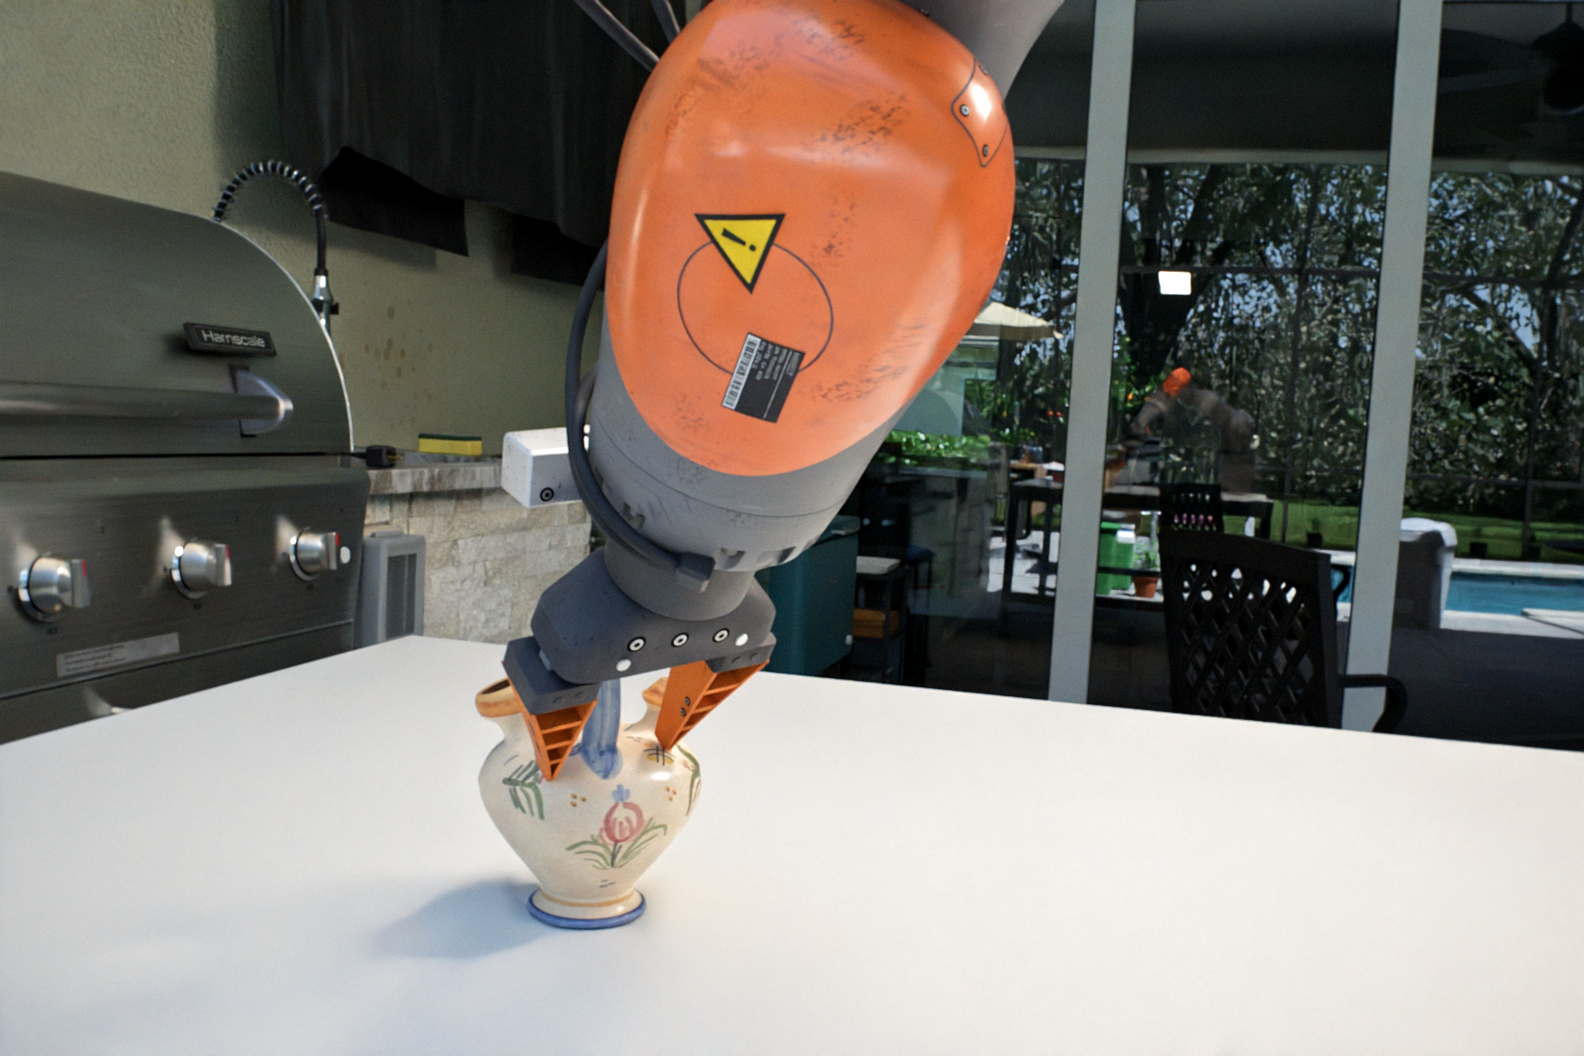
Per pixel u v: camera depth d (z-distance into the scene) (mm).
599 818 576
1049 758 984
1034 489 9142
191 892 618
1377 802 905
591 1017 517
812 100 352
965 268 388
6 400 1033
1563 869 771
